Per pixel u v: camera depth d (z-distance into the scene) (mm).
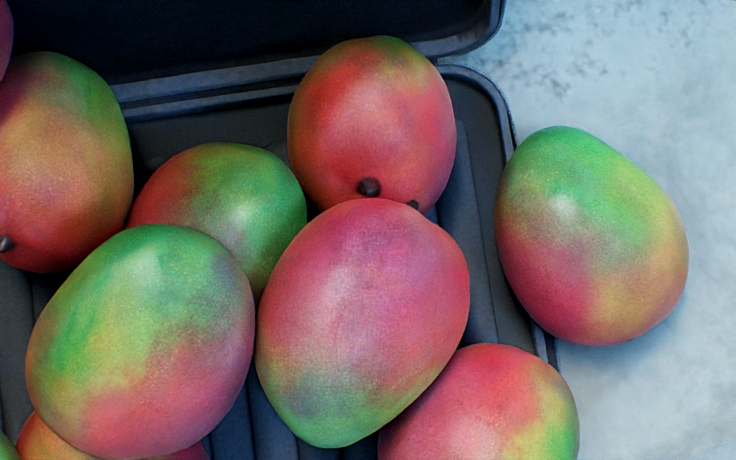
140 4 687
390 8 725
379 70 639
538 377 644
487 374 640
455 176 745
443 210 742
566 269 654
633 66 773
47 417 578
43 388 570
